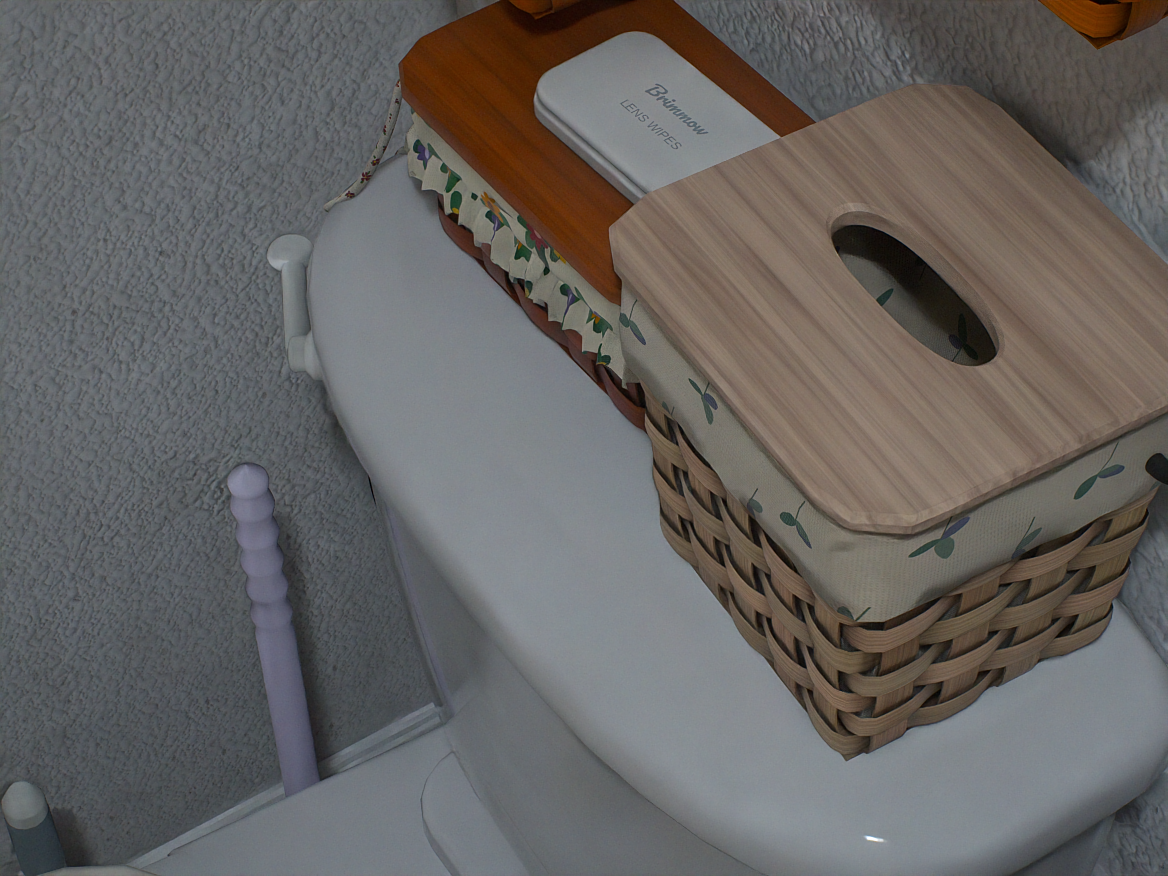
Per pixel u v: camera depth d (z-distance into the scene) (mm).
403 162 1254
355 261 1208
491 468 1120
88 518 1553
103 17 1319
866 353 921
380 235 1218
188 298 1482
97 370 1478
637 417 1119
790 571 958
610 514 1100
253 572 1466
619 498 1106
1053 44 978
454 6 1454
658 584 1075
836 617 936
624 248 960
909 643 956
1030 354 920
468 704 1248
